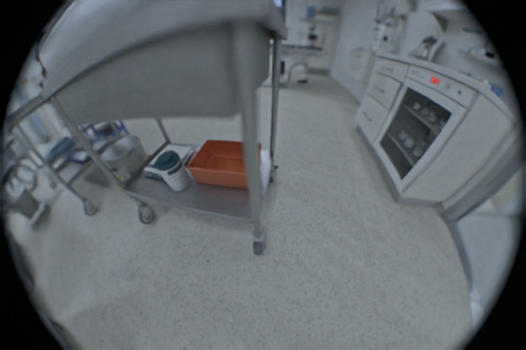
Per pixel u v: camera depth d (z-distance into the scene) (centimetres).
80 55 12.7
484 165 44.2
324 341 41.3
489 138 33.2
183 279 59.0
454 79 36.9
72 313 31.4
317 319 48.1
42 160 39.8
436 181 63.9
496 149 33.7
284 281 60.3
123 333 35.8
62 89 20.4
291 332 45.1
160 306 48.9
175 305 50.3
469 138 39.5
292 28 359.5
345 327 44.2
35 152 34.8
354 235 74.6
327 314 49.1
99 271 53.3
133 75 19.0
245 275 62.2
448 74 38.1
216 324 46.8
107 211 81.5
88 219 74.8
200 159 67.9
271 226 80.1
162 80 19.6
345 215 83.9
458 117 38.2
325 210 86.9
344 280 58.8
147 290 52.8
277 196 94.6
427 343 27.7
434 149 54.2
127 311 43.7
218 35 14.5
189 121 176.5
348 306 50.4
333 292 55.5
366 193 95.5
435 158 54.9
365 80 161.1
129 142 89.6
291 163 117.5
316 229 78.3
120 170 76.5
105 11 9.6
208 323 46.8
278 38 40.9
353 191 97.0
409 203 86.0
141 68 18.1
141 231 74.3
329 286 57.6
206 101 21.7
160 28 11.7
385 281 55.5
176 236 74.2
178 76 19.0
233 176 57.8
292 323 47.7
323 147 134.2
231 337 43.5
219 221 81.8
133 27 11.2
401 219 79.2
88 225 71.6
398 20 103.7
